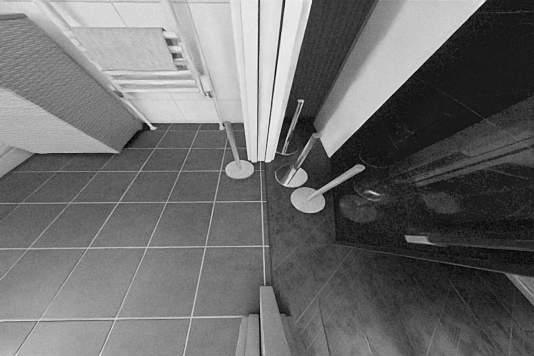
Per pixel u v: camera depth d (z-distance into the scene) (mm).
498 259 156
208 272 433
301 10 237
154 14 480
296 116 572
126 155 757
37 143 658
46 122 534
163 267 441
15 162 700
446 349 340
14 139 629
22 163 716
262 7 230
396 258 460
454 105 237
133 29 451
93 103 631
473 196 188
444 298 399
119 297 396
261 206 574
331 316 374
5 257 455
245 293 403
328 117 758
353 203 435
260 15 239
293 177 651
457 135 223
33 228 513
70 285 412
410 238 217
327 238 498
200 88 651
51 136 611
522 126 164
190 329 358
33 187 625
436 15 304
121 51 495
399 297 399
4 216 541
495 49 205
